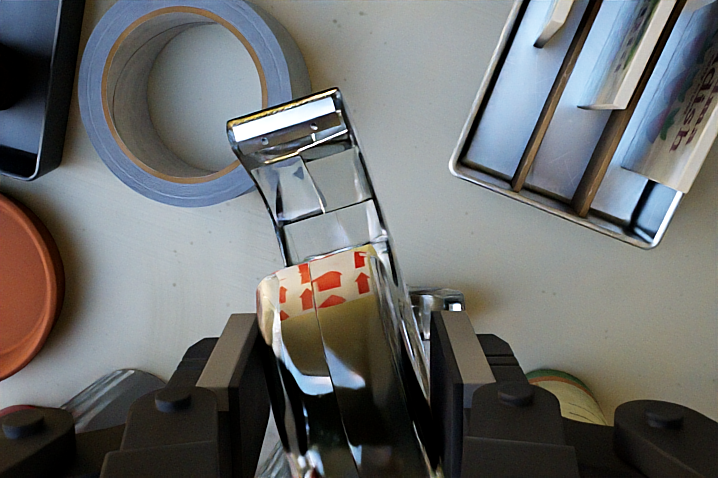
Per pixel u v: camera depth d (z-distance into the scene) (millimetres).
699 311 390
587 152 382
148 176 381
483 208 400
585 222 339
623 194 383
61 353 457
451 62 390
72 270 447
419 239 408
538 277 401
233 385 114
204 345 141
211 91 414
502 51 367
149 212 432
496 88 384
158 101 420
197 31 410
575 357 405
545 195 387
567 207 370
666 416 98
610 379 404
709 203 381
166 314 442
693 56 327
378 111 400
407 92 396
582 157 383
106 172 433
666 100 341
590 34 373
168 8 364
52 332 456
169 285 438
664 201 345
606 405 407
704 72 298
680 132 296
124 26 369
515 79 382
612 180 383
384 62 396
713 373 395
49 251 423
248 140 156
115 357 452
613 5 369
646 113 371
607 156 342
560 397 364
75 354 456
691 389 398
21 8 420
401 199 406
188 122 419
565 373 401
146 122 415
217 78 412
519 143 387
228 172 373
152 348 447
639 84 335
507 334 409
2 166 416
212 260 431
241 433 117
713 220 382
